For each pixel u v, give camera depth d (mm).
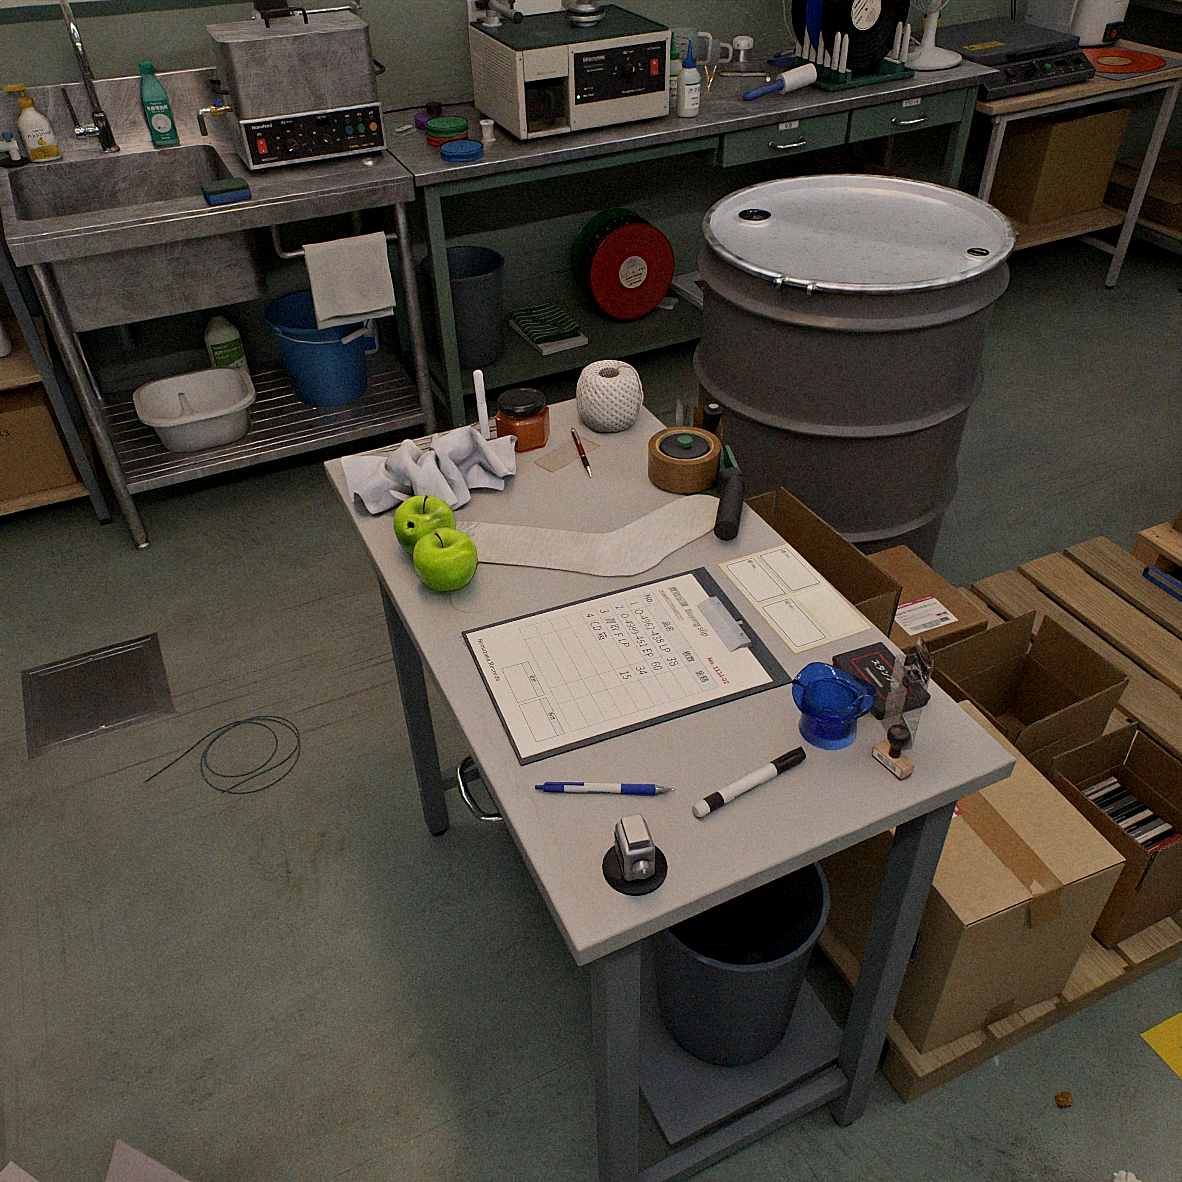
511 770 1086
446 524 1331
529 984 1823
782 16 3365
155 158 2718
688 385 3455
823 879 1434
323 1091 1692
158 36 2679
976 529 2808
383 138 2617
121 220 2329
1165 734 2095
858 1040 1467
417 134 2780
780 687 1171
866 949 1364
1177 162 4213
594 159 2757
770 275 2006
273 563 2762
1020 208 3787
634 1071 1186
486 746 1112
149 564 2770
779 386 2139
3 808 2153
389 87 2976
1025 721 2098
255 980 1843
